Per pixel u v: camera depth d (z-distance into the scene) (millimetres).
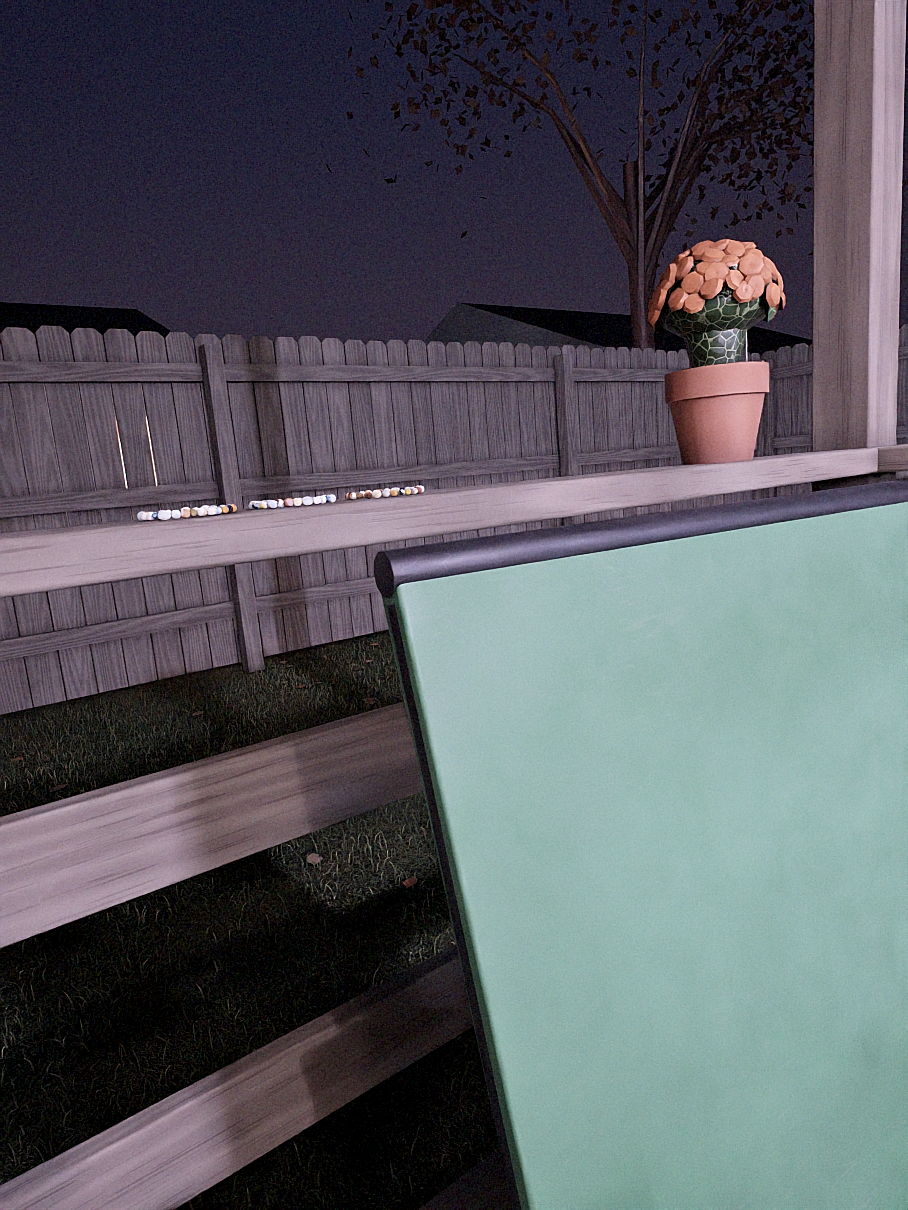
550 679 391
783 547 490
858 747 495
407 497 627
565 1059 363
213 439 3939
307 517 573
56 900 549
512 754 374
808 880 456
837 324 1118
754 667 462
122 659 3852
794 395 6616
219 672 4204
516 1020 354
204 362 3850
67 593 3671
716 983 412
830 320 1125
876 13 1010
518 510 696
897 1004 476
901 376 5905
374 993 740
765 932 434
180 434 3909
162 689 3867
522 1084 350
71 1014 1490
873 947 474
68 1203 576
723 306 880
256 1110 663
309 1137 1164
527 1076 352
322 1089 701
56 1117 1243
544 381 5308
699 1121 393
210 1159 642
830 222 1101
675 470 823
